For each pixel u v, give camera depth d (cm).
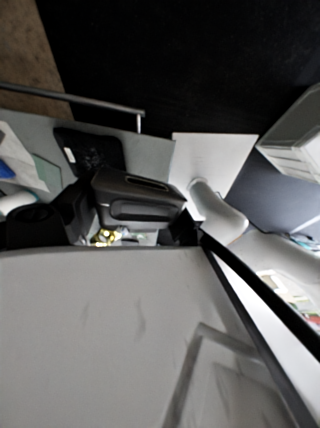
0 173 30.1
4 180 35.4
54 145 27.3
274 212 142.9
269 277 336.7
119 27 53.4
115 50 58.5
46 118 23.3
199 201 33.4
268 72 61.7
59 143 24.6
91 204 5.8
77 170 29.0
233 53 57.7
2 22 52.9
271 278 333.4
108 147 24.7
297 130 63.1
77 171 29.2
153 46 57.2
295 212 141.1
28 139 26.4
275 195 123.5
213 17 50.6
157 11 50.0
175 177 42.4
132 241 59.6
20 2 49.1
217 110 74.7
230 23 51.5
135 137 25.4
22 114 22.9
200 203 32.4
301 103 66.3
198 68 61.9
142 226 7.8
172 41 55.8
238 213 22.1
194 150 35.2
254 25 51.5
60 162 30.4
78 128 24.5
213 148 34.5
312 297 19.6
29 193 37.7
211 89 67.7
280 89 66.2
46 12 50.8
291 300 491.2
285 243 19.6
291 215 145.4
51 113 79.3
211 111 75.2
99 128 24.4
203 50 57.5
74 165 28.0
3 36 56.0
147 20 51.8
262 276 352.2
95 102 25.9
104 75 65.2
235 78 64.0
